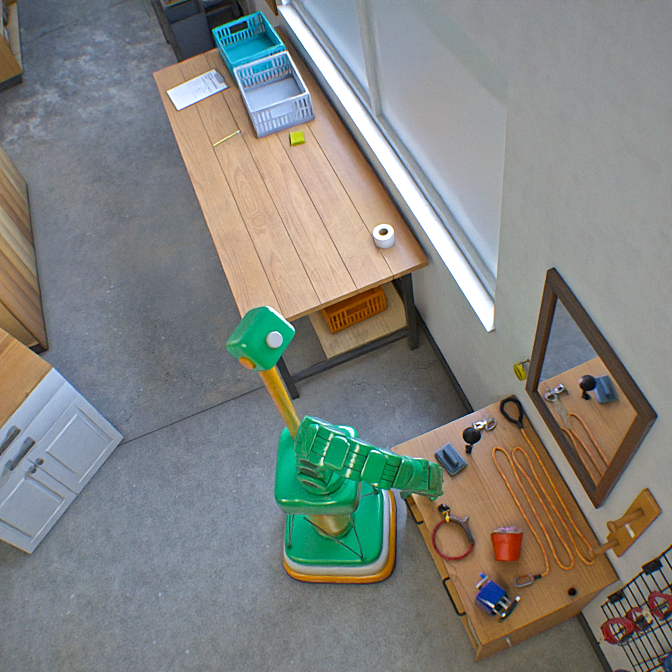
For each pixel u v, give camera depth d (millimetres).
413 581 2927
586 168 1334
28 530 3179
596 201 1350
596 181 1317
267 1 3923
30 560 3251
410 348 3539
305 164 3228
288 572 2958
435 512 2274
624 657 2294
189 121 3547
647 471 1595
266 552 3101
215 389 3599
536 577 2090
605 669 2570
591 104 1214
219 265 4037
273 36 3669
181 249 4155
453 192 4043
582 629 2696
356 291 2811
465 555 2171
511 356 2318
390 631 2830
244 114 3500
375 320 3435
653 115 1047
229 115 3517
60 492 3274
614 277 1403
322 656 2819
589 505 2104
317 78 3582
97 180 4632
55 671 2940
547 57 1292
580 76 1208
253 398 3535
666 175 1082
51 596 3137
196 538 3188
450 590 2721
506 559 2084
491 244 3800
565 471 2216
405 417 3343
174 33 4932
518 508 2232
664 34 932
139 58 5352
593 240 1430
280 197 3141
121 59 5394
